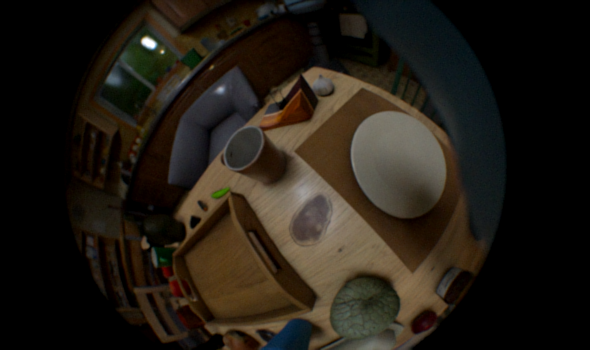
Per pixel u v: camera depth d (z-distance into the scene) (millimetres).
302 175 234
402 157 163
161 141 969
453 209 88
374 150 189
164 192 1306
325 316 118
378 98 221
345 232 173
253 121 341
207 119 847
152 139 877
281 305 147
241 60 1011
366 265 138
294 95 237
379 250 140
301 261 180
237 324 117
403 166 159
